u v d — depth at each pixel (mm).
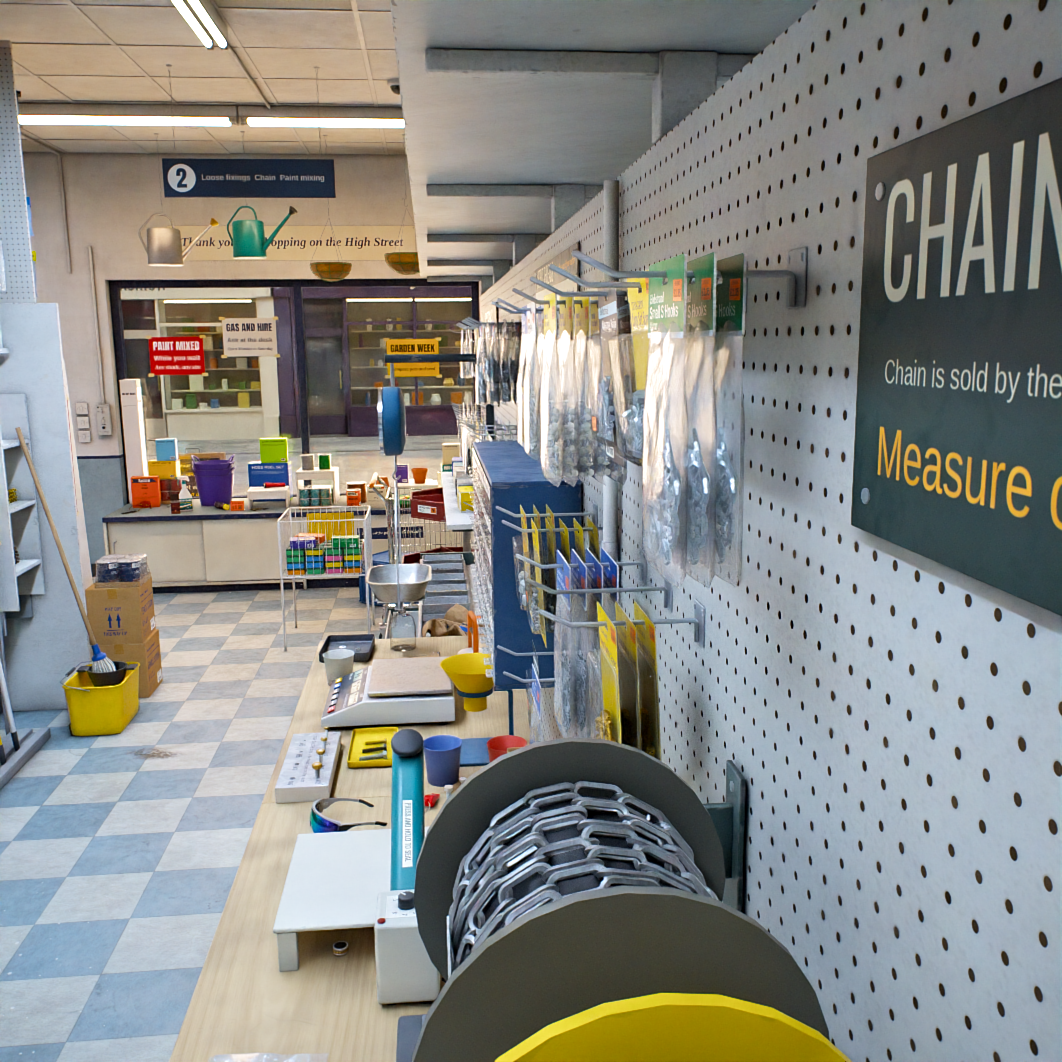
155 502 7914
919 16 500
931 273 477
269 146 7521
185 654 6144
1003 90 430
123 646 5338
